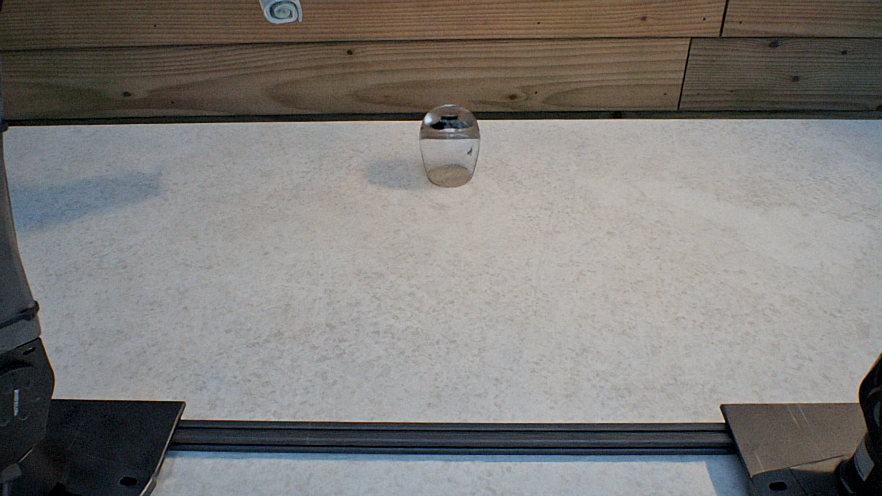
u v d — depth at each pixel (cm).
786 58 105.0
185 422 56.5
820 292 71.2
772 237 79.5
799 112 110.6
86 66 107.7
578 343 66.0
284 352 65.8
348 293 72.9
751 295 71.1
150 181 93.2
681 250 77.8
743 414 55.2
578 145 99.0
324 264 77.1
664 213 84.1
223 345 66.7
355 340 67.0
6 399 42.4
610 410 59.2
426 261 77.2
